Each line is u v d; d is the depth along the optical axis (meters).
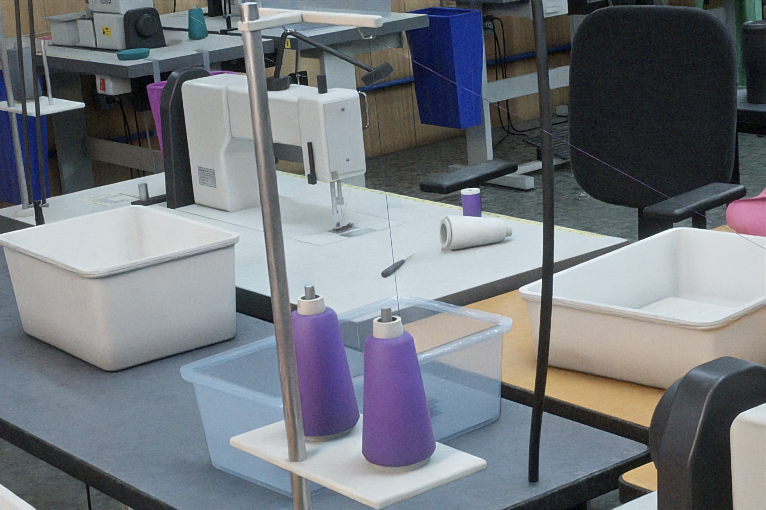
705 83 3.510
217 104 3.086
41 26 6.388
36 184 5.761
